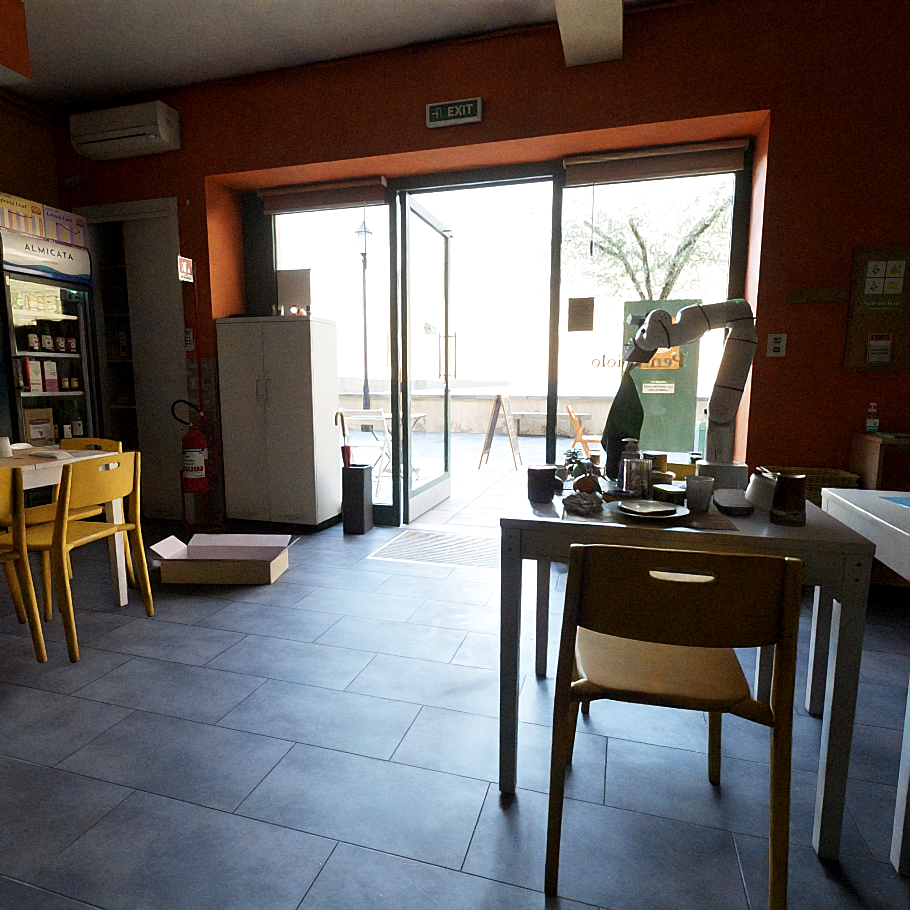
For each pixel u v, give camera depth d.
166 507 4.437
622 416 1.944
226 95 3.816
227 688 2.031
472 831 1.388
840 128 2.878
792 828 1.400
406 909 1.183
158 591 2.963
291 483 4.072
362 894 1.217
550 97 3.245
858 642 1.224
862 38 2.805
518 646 1.460
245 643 2.379
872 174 2.865
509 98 3.309
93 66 3.647
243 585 3.052
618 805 1.474
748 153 3.339
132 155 4.061
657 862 1.300
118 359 4.616
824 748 1.289
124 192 4.145
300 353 3.918
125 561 2.955
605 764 1.632
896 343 2.917
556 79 3.224
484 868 1.283
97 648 2.331
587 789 1.532
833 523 1.362
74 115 3.941
